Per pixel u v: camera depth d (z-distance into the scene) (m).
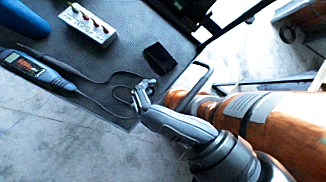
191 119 0.096
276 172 0.063
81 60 0.291
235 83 1.053
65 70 0.266
